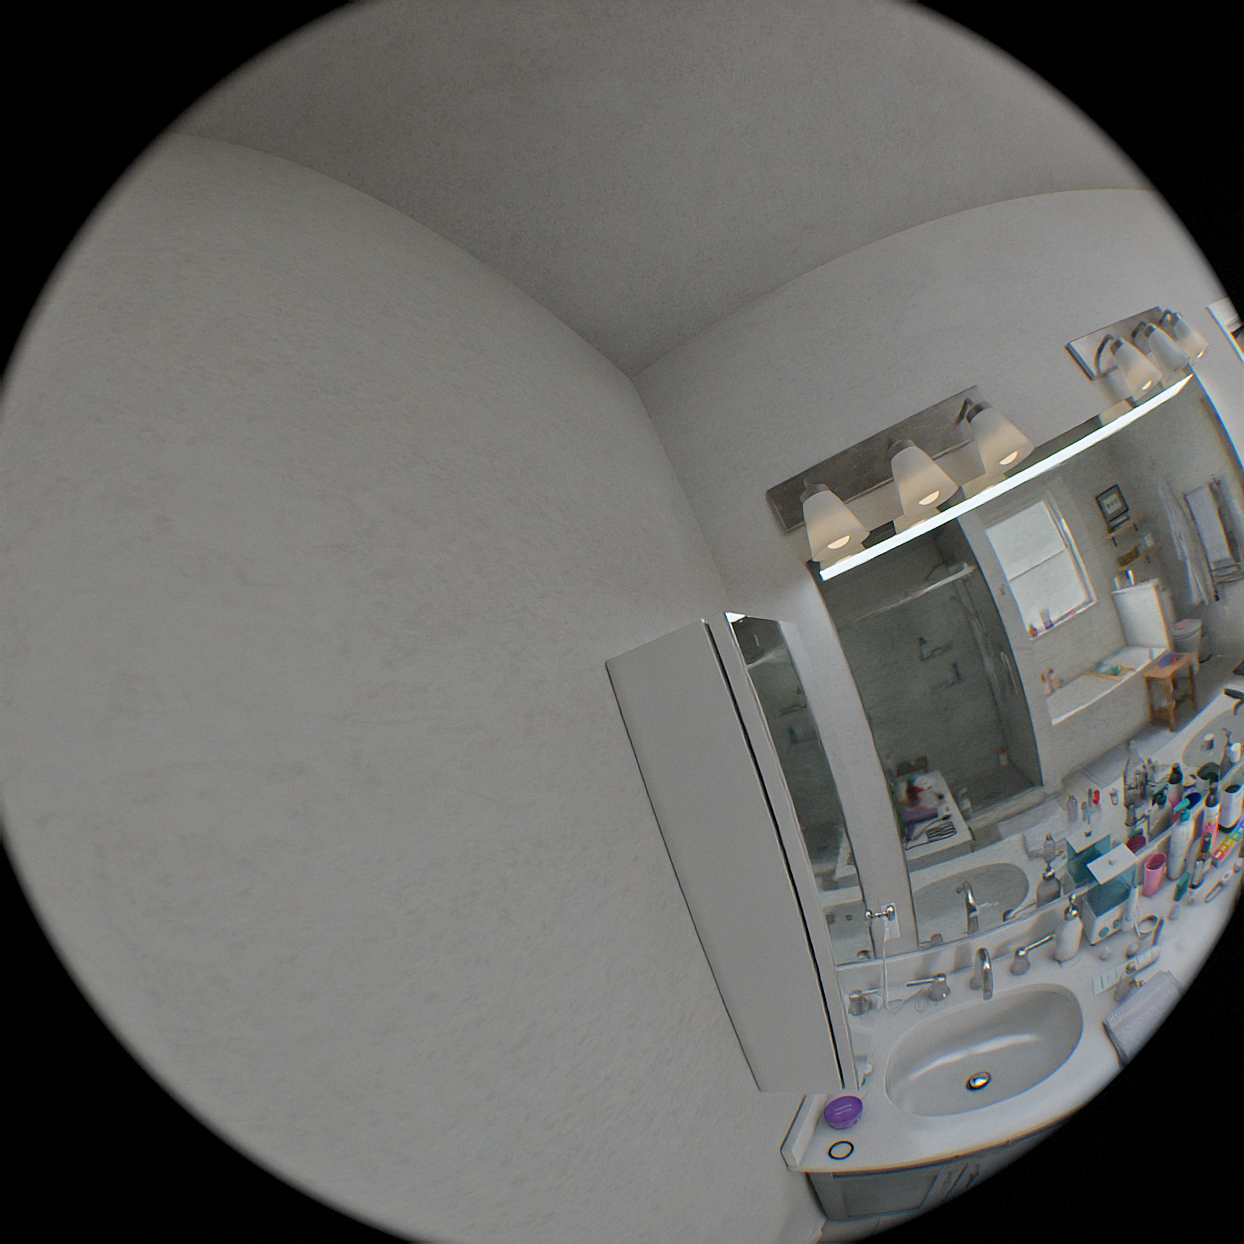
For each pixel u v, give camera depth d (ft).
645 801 1.207
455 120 0.871
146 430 0.325
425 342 1.192
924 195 1.556
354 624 0.689
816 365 2.597
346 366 0.847
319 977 0.317
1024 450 1.572
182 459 0.411
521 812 0.832
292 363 0.683
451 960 0.517
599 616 1.443
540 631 1.155
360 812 0.546
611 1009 0.693
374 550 0.788
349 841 0.503
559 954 0.697
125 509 0.291
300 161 0.625
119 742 0.219
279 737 0.481
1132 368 0.821
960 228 1.674
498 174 1.345
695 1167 0.376
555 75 0.739
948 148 0.947
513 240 1.861
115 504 0.270
